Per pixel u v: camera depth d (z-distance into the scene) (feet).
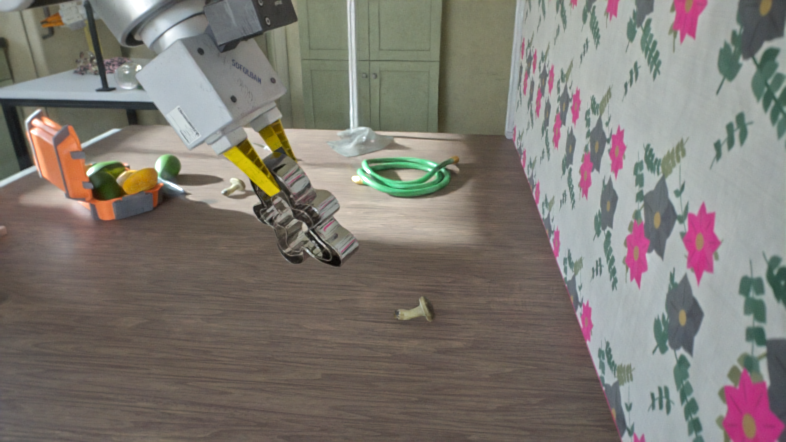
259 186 1.655
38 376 2.271
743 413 1.196
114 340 2.494
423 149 5.190
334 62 11.134
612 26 2.287
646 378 1.754
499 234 3.510
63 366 2.329
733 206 1.274
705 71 1.442
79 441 1.957
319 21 10.850
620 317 2.029
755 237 1.180
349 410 2.098
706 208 1.404
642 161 1.873
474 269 3.096
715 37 1.396
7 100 7.996
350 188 4.251
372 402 2.138
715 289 1.341
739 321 1.228
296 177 1.691
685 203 1.527
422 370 2.310
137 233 3.513
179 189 4.196
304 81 11.340
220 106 1.481
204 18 1.562
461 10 11.607
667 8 1.714
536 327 2.591
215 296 2.833
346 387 2.214
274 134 1.748
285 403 2.132
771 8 1.157
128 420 2.049
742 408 1.201
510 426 2.026
